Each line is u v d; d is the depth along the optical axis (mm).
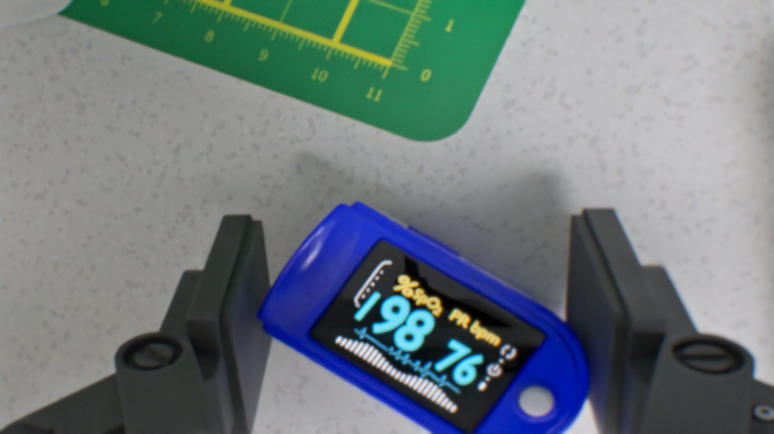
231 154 199
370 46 193
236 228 171
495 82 191
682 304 148
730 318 181
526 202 188
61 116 205
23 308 204
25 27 208
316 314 162
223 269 157
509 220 189
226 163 199
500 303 158
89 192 203
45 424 132
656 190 185
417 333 159
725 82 184
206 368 144
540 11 190
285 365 194
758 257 181
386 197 193
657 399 120
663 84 186
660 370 126
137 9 201
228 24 198
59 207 204
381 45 192
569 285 174
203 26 199
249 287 162
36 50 207
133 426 125
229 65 197
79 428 133
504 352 157
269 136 198
